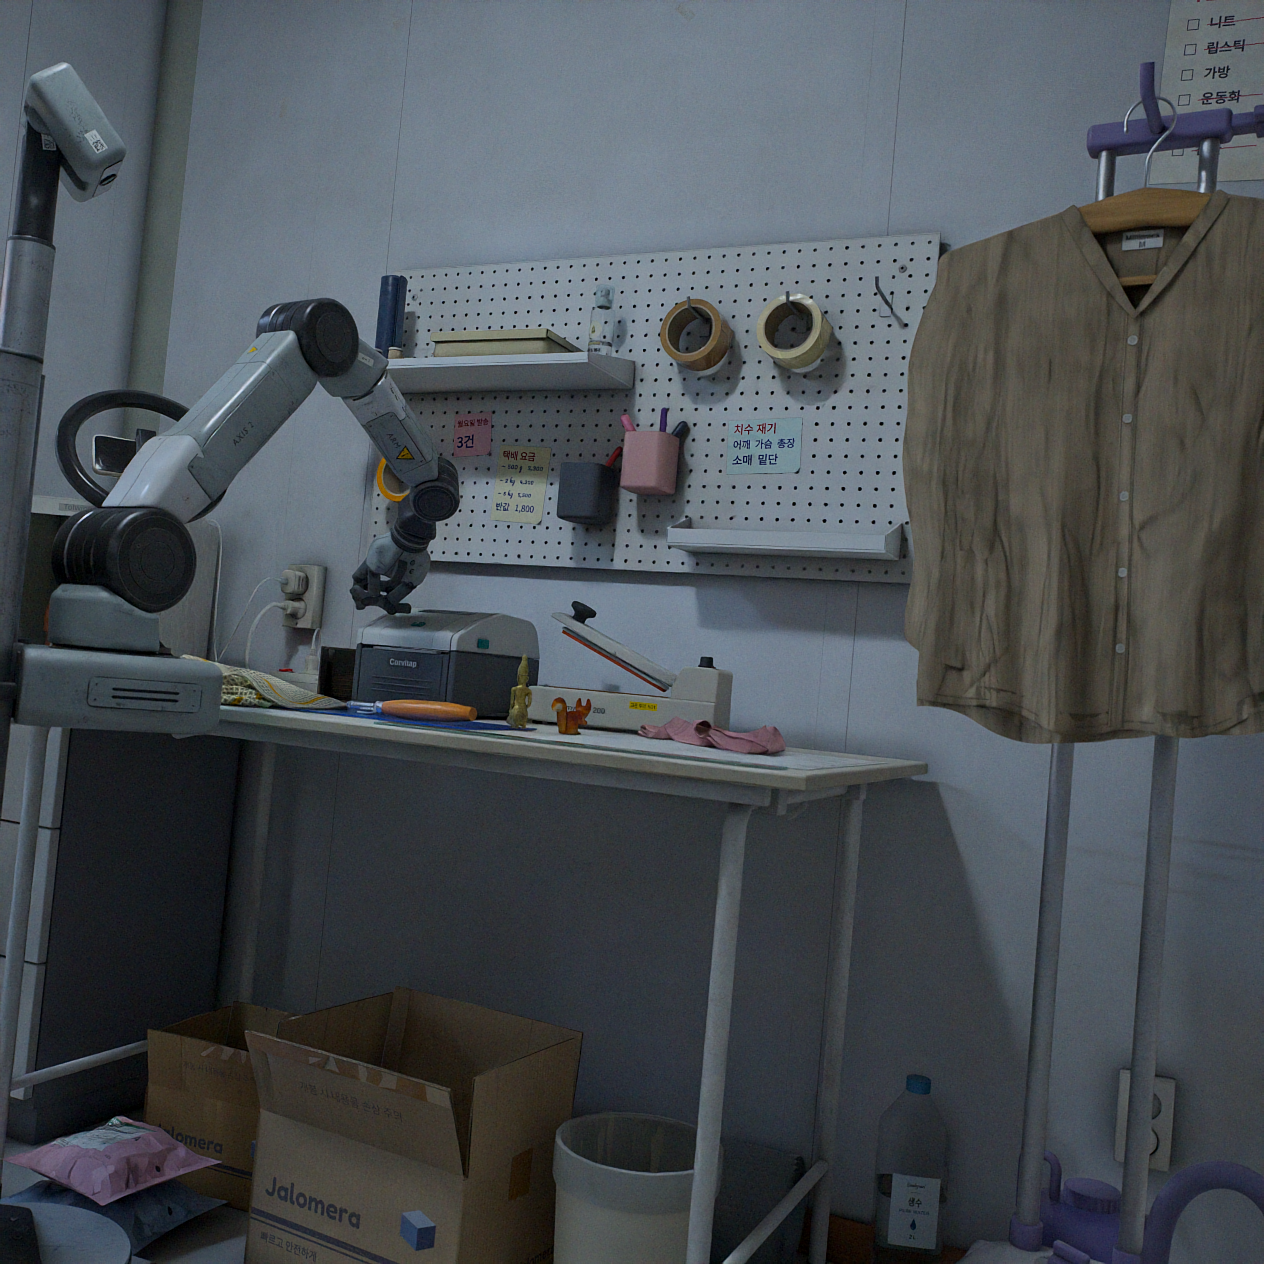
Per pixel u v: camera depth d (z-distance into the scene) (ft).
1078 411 4.647
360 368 5.468
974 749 6.004
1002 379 4.784
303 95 8.057
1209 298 4.449
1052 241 4.733
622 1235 4.859
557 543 6.967
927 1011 6.010
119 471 6.391
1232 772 5.531
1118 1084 5.636
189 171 8.430
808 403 6.409
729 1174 6.364
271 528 7.915
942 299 4.922
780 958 6.332
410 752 5.030
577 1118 5.384
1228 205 4.447
